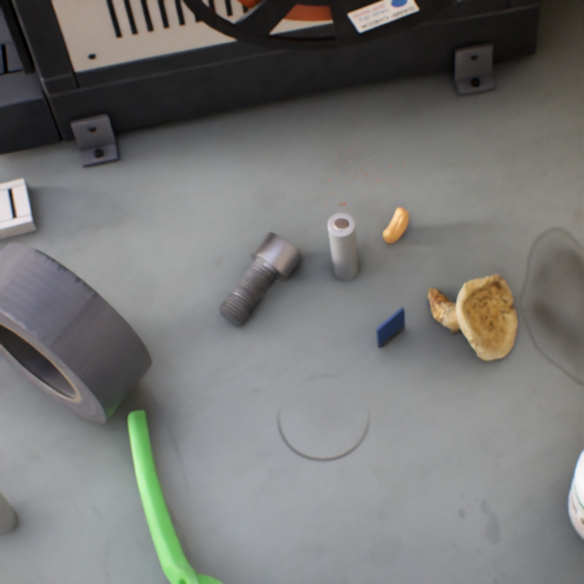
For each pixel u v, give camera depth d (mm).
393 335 1101
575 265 1121
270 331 1116
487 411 1077
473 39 1158
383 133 1182
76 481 1077
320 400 1090
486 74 1193
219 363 1108
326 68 1160
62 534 1060
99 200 1175
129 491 1070
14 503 1073
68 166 1191
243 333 1117
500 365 1091
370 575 1031
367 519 1049
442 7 991
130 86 1137
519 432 1068
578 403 1074
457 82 1192
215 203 1166
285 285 1131
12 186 1169
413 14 993
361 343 1107
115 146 1189
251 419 1087
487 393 1082
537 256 1126
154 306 1132
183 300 1132
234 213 1161
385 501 1053
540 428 1068
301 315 1120
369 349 1104
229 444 1080
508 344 1090
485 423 1073
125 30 1081
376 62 1164
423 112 1188
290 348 1109
